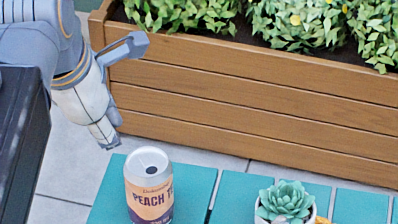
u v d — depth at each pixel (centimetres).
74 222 214.0
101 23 200.8
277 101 206.5
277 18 193.6
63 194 219.7
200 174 128.9
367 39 189.3
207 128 220.0
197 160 228.0
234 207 125.0
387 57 187.6
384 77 192.1
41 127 64.8
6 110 60.0
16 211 58.8
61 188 221.0
